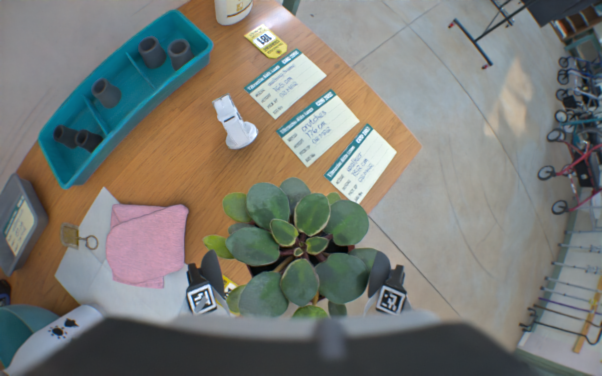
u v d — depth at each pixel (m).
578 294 1.227
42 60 0.206
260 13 0.411
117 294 0.303
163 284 0.323
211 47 0.333
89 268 0.294
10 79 0.166
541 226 1.621
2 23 0.102
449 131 1.405
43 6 0.147
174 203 0.345
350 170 0.414
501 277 1.422
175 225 0.321
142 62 0.347
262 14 0.412
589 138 1.691
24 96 0.210
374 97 0.443
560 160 1.855
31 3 0.126
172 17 0.334
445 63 1.482
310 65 0.420
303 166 0.397
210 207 0.358
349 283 0.193
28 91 0.213
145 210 0.322
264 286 0.182
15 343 0.164
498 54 1.716
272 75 0.401
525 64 1.866
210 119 0.371
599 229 1.369
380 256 0.185
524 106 1.722
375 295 0.159
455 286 1.304
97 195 0.313
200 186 0.358
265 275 0.188
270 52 0.404
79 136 0.275
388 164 0.433
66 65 0.258
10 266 0.220
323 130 0.411
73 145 0.296
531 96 1.797
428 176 1.324
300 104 0.408
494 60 1.677
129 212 0.314
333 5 1.321
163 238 0.318
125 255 0.306
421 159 1.324
